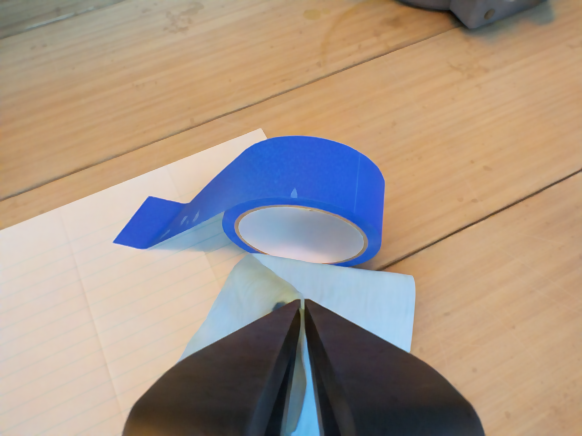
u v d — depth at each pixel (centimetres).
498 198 26.9
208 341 22.1
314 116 29.7
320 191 18.2
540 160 28.1
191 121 29.5
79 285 24.3
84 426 21.2
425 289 24.3
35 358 22.6
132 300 23.9
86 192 27.0
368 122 29.4
